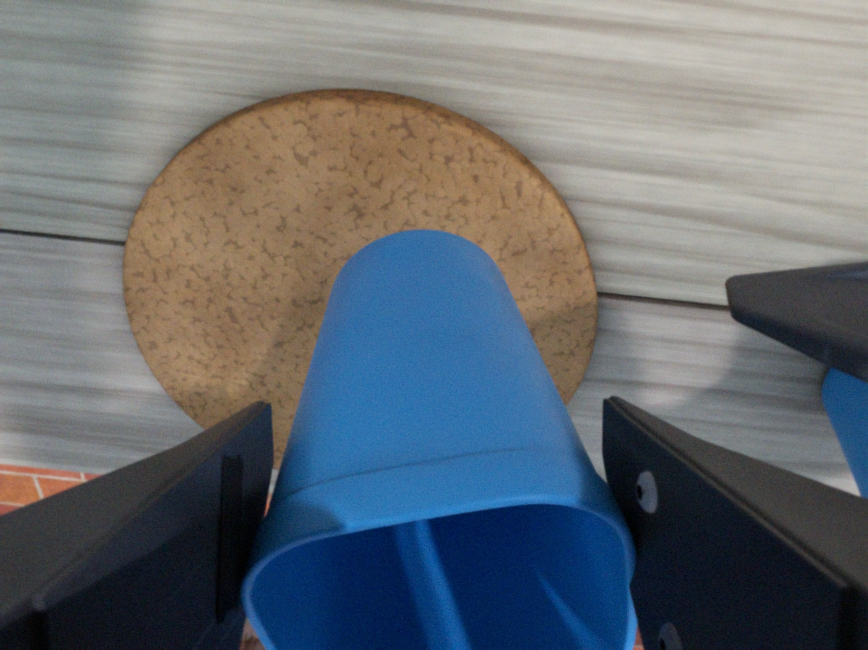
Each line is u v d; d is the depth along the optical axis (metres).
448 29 0.217
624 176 0.242
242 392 0.296
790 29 0.211
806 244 0.255
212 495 0.097
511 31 0.216
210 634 0.096
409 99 0.227
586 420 0.312
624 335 0.283
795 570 0.065
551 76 0.223
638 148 0.236
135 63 0.228
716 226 0.252
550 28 0.215
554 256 0.249
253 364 0.287
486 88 0.227
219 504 0.100
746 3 0.208
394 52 0.222
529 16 0.213
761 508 0.073
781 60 0.217
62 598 0.062
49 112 0.239
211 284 0.264
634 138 0.234
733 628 0.077
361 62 0.224
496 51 0.220
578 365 0.278
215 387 0.295
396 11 0.214
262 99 0.233
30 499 1.580
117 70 0.229
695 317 0.276
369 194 0.238
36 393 0.320
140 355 0.303
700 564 0.085
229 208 0.244
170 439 0.334
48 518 0.074
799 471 0.325
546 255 0.249
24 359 0.308
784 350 0.284
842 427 0.267
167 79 0.230
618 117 0.230
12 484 1.551
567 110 0.230
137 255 0.258
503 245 0.247
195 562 0.091
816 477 0.327
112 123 0.240
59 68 0.230
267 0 0.214
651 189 0.245
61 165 0.251
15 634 0.057
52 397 0.321
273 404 0.300
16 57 0.229
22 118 0.241
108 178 0.253
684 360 0.289
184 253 0.256
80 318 0.293
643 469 0.104
